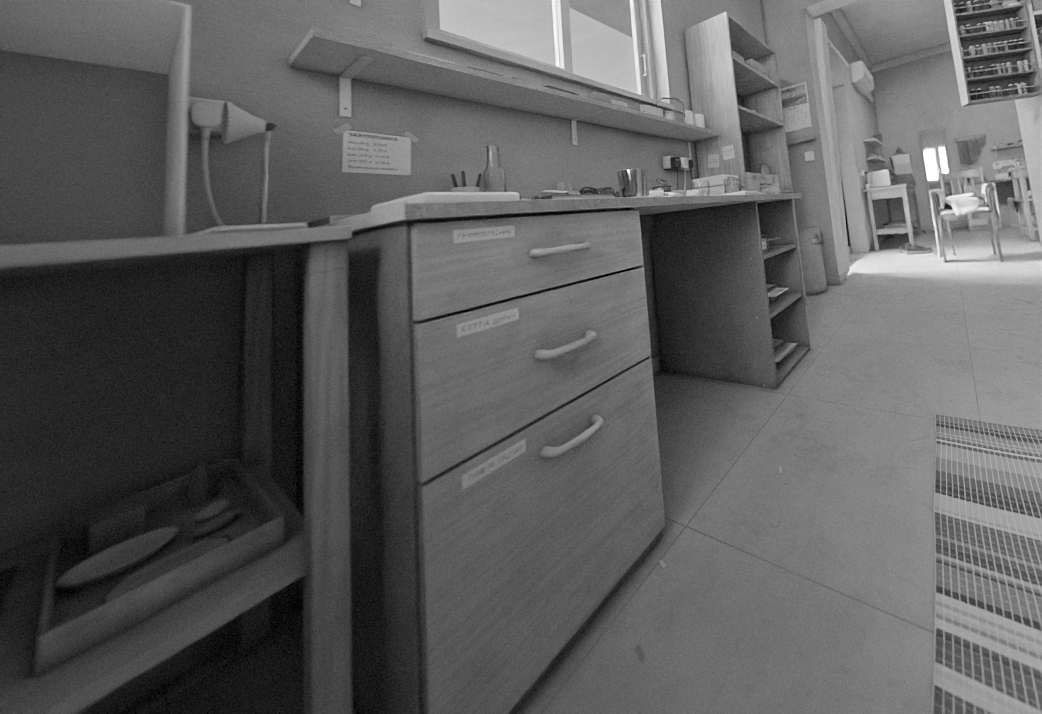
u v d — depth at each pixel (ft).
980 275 9.089
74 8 1.513
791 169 10.540
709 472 3.174
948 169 20.420
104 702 1.859
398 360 1.612
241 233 1.369
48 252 1.073
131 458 2.014
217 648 2.141
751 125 8.134
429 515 1.501
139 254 1.193
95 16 1.571
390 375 1.654
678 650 1.888
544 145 4.381
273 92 2.629
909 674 1.693
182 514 1.794
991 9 6.337
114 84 1.942
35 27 1.597
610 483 2.232
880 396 4.081
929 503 2.609
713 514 2.723
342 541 1.503
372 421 1.754
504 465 1.758
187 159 2.292
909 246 13.796
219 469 2.038
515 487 1.785
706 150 6.900
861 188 15.668
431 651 1.450
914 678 1.677
